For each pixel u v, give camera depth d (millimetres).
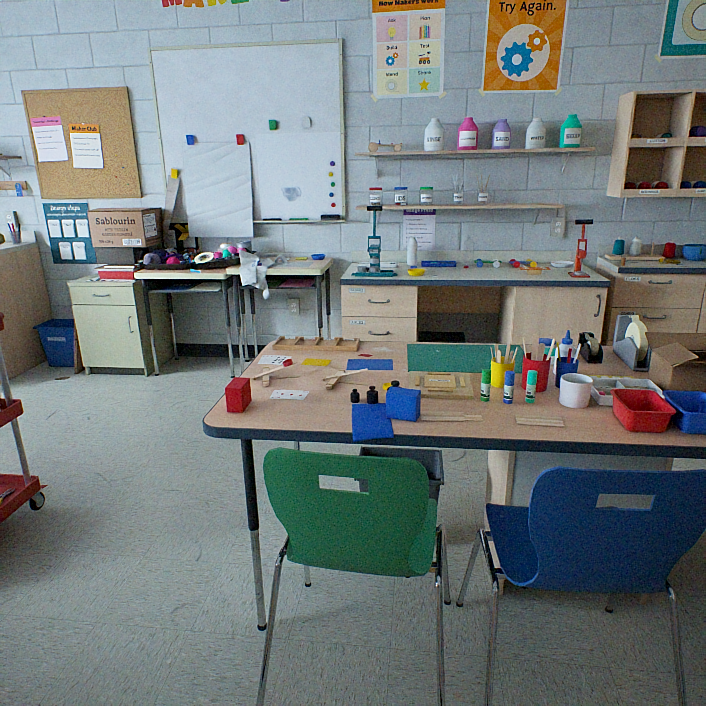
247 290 3922
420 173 3527
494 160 3449
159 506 2293
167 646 1617
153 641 1635
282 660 1565
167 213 3753
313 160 3568
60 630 1681
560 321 3129
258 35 3385
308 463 1138
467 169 3486
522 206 3307
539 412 1424
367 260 3710
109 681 1509
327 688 1478
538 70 3260
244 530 2131
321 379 1672
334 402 1507
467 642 1613
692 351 1581
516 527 1471
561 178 3436
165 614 1734
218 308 3995
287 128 3525
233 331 4036
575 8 3144
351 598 1785
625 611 1714
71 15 3479
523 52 3240
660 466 1584
